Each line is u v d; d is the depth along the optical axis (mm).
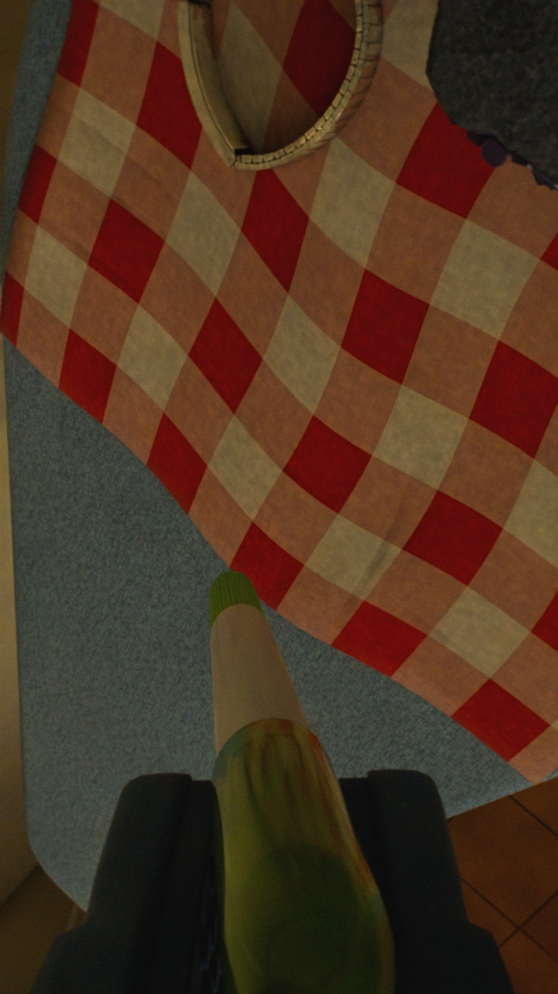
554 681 319
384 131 281
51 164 341
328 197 296
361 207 292
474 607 323
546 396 286
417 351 301
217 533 366
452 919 67
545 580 307
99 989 61
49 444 394
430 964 62
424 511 320
